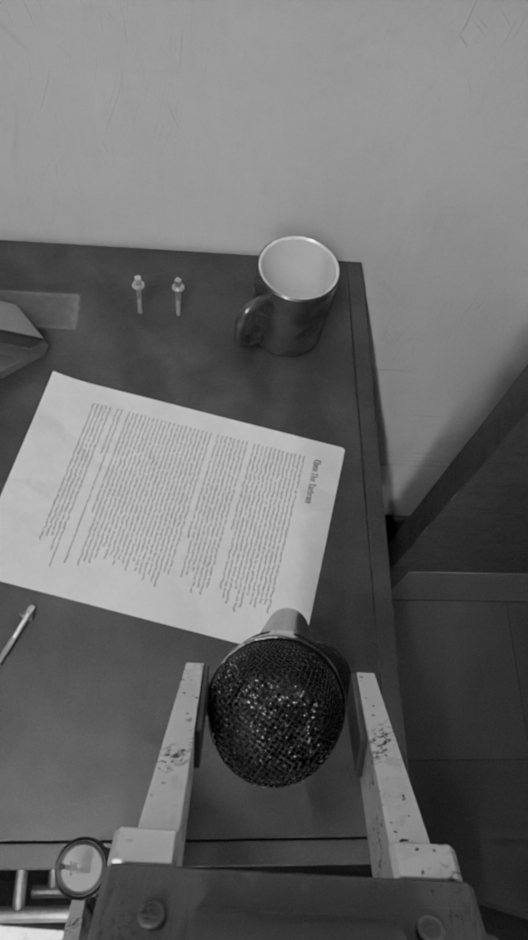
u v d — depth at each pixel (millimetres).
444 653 1529
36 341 686
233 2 560
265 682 231
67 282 749
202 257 782
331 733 231
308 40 588
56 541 625
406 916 150
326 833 546
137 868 157
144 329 732
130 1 558
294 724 227
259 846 540
